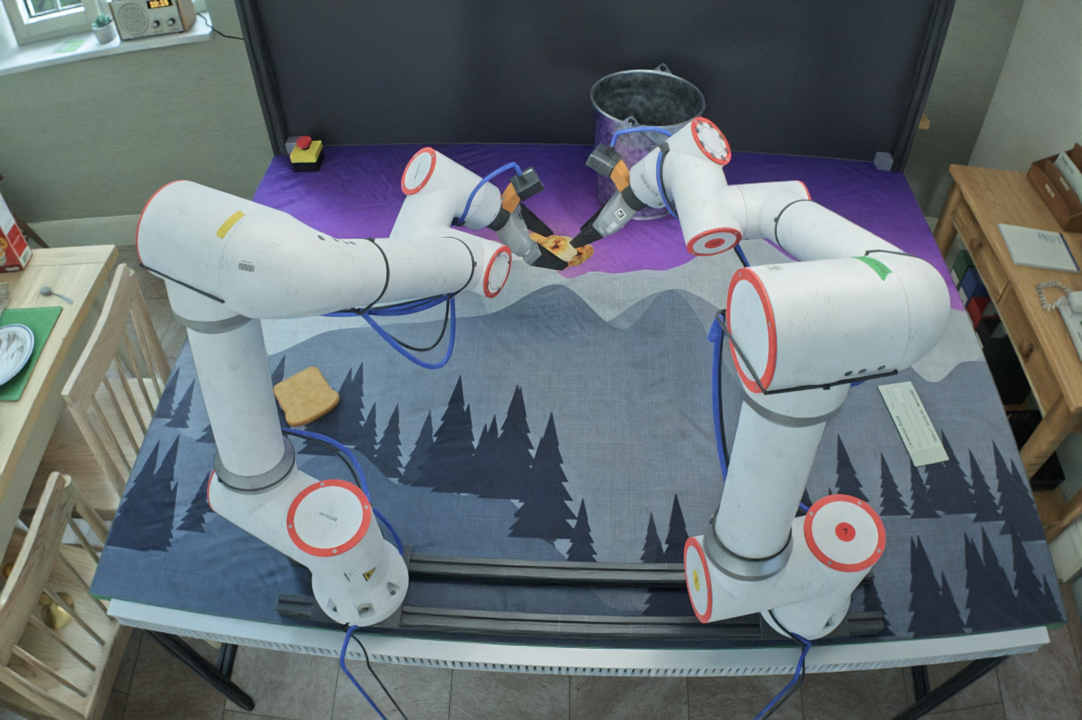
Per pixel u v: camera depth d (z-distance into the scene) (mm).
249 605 1139
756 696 1751
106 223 2861
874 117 1795
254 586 1162
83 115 2470
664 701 1757
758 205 1016
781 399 686
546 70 1781
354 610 1057
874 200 1787
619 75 1675
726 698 1753
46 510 1144
